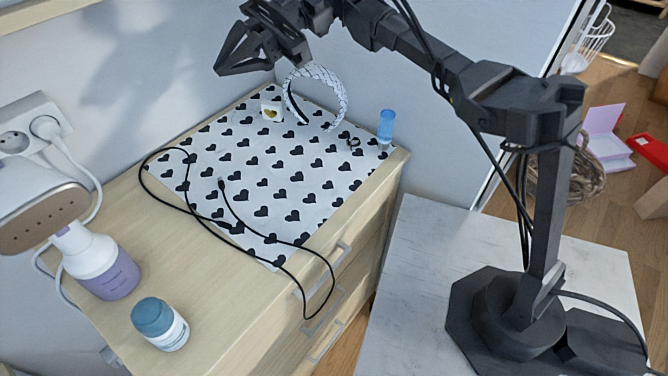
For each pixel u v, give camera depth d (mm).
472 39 558
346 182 710
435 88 439
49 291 742
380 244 1024
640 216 1651
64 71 569
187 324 517
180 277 577
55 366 853
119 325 526
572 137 373
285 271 572
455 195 796
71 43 558
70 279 573
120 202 675
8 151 530
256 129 811
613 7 3138
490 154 464
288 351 798
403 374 568
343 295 837
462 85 394
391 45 462
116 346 507
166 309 453
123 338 514
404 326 617
